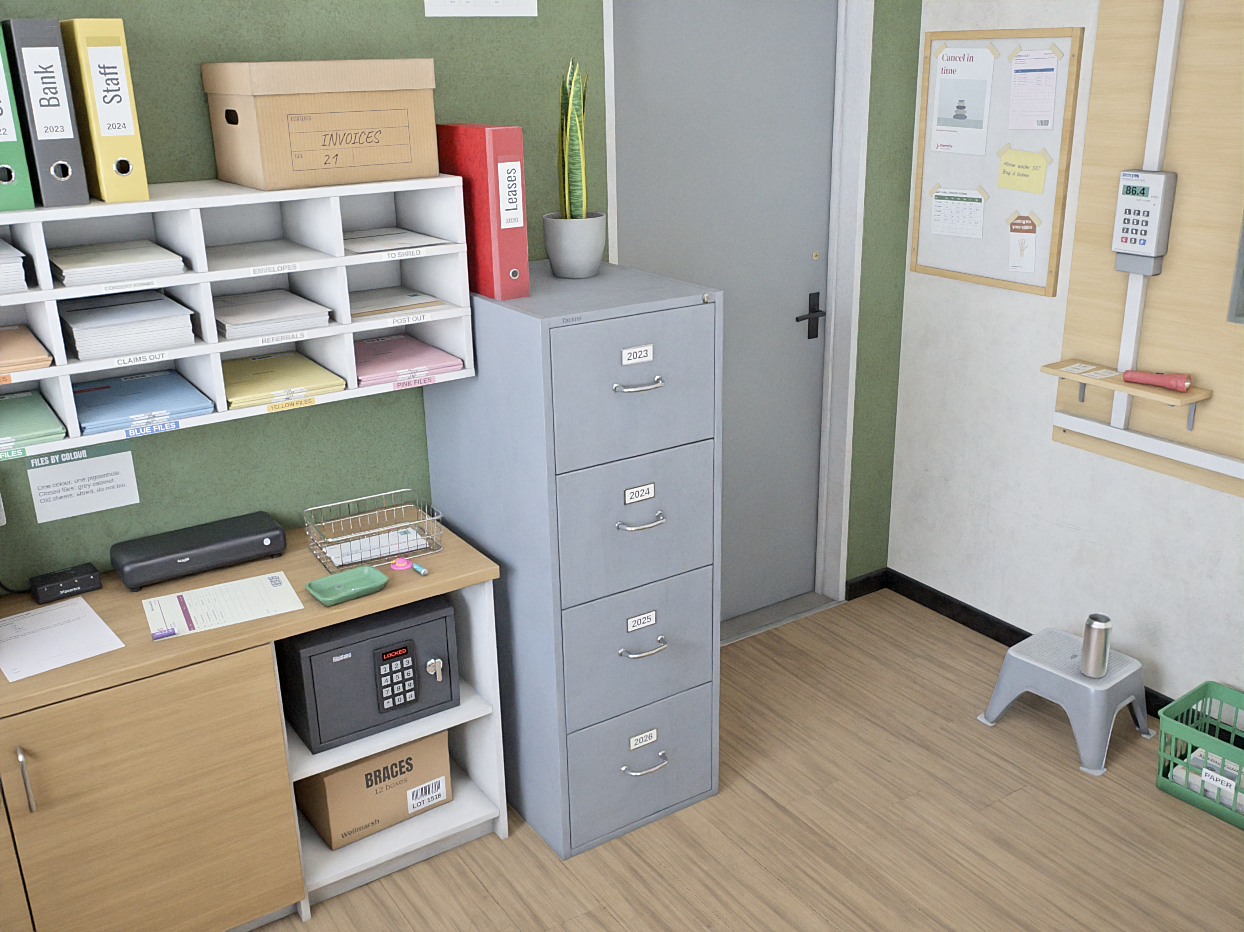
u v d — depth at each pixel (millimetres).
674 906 2637
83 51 2064
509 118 2883
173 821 2353
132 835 2312
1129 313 3109
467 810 2842
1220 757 3049
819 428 3935
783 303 3694
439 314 2539
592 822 2809
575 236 2705
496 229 2477
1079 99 3153
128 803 2289
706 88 3314
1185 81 2882
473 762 2929
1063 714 3358
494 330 2529
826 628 3882
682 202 3374
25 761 2156
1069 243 3269
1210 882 2678
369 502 2955
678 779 2934
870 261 3701
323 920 2616
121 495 2608
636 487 2602
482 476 2736
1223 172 2849
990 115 3386
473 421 2716
